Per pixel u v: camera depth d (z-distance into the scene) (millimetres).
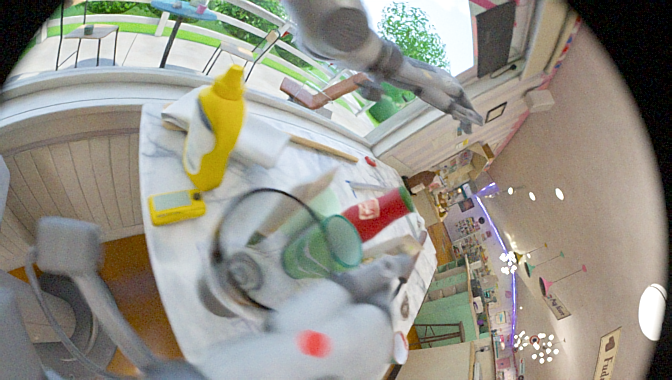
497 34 258
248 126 298
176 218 224
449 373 1349
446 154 1684
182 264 227
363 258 373
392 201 313
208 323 227
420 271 885
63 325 280
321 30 94
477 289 2297
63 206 304
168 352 716
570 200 991
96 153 286
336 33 96
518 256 2714
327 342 85
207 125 179
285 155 460
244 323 260
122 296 642
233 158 344
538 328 4200
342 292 110
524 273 5454
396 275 139
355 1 74
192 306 220
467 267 3185
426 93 186
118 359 527
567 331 1883
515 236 4683
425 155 1525
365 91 156
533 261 3599
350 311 102
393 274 132
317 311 96
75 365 336
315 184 187
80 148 231
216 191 298
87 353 402
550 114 660
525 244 3834
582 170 595
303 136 558
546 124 801
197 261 244
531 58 272
